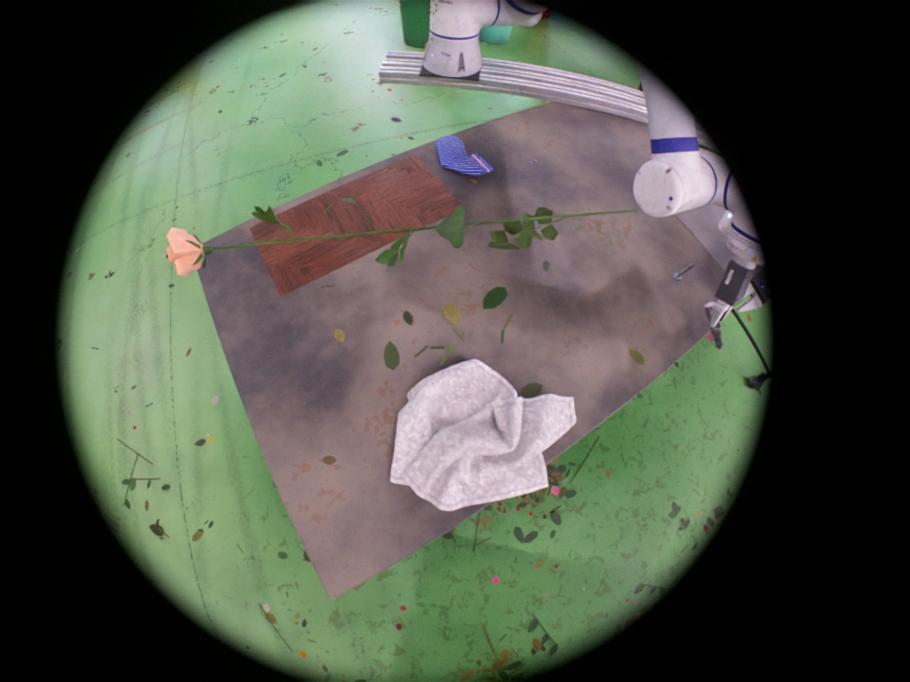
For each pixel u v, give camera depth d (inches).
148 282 56.61
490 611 37.58
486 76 36.82
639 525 40.81
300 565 39.87
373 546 20.18
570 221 29.82
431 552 40.52
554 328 25.74
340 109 74.37
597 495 42.63
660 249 28.70
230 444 45.78
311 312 26.50
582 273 27.65
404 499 21.27
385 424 23.11
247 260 28.55
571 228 29.51
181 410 47.62
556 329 25.70
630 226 29.69
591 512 41.82
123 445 45.38
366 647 35.98
